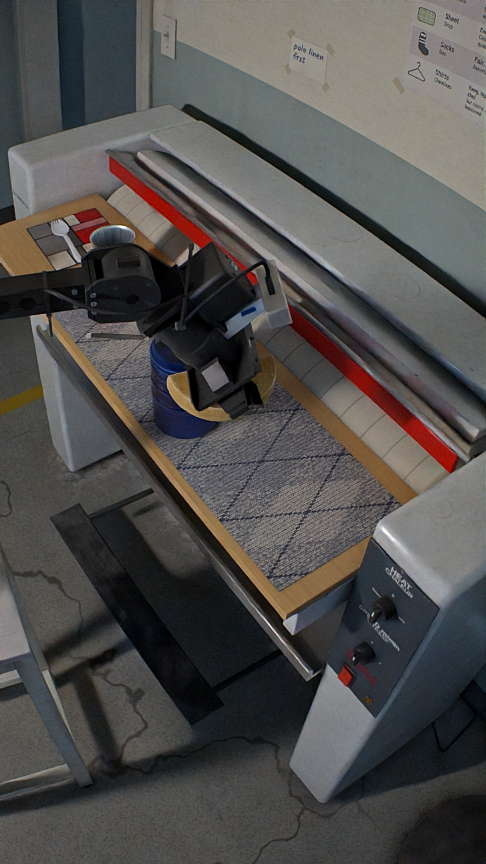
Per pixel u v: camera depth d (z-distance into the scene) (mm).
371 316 1215
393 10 1103
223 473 1085
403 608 921
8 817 1538
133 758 1682
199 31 1577
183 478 1075
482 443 1073
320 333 1163
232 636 1932
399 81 1180
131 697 1792
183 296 759
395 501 1071
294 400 1194
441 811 1596
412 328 1156
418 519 907
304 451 1123
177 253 1433
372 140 1307
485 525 907
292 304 1197
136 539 2115
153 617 1788
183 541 2122
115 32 2797
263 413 1170
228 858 1527
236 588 1321
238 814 1605
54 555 2056
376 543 916
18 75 2649
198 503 1047
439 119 1150
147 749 1702
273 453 1117
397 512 915
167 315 778
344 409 1178
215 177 1439
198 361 836
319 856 1540
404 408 1066
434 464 1094
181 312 768
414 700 1235
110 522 2147
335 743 1333
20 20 2385
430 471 1089
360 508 1059
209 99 1675
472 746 1745
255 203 1378
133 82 3039
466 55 1033
